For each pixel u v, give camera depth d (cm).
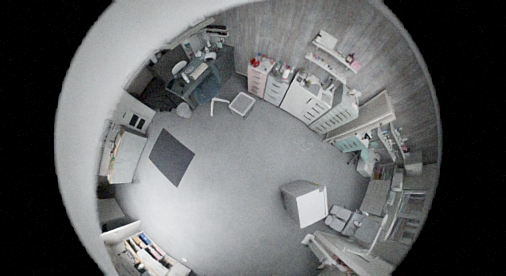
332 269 113.8
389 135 100.5
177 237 174.2
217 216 190.0
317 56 112.8
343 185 196.5
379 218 103.4
